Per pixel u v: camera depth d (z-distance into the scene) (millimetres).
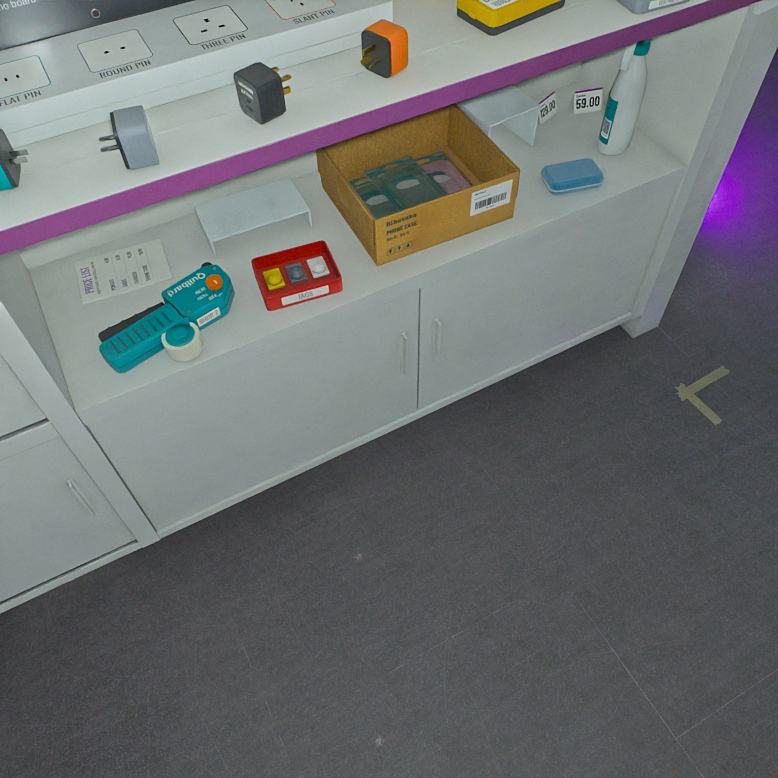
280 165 1316
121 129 714
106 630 1377
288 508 1525
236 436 1281
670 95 1322
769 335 1785
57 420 1028
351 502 1531
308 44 857
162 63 795
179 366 1085
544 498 1528
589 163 1319
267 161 790
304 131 788
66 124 787
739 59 1194
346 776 1221
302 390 1278
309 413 1341
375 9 867
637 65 1242
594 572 1428
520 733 1256
